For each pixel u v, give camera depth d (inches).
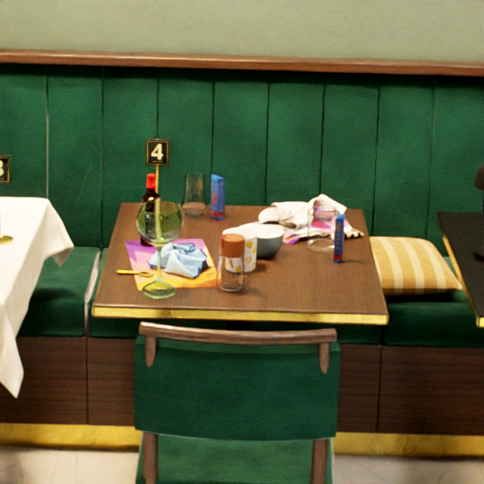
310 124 168.27
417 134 168.45
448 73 165.78
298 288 129.55
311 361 111.75
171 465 120.21
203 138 168.66
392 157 168.96
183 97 167.63
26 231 142.17
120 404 159.28
